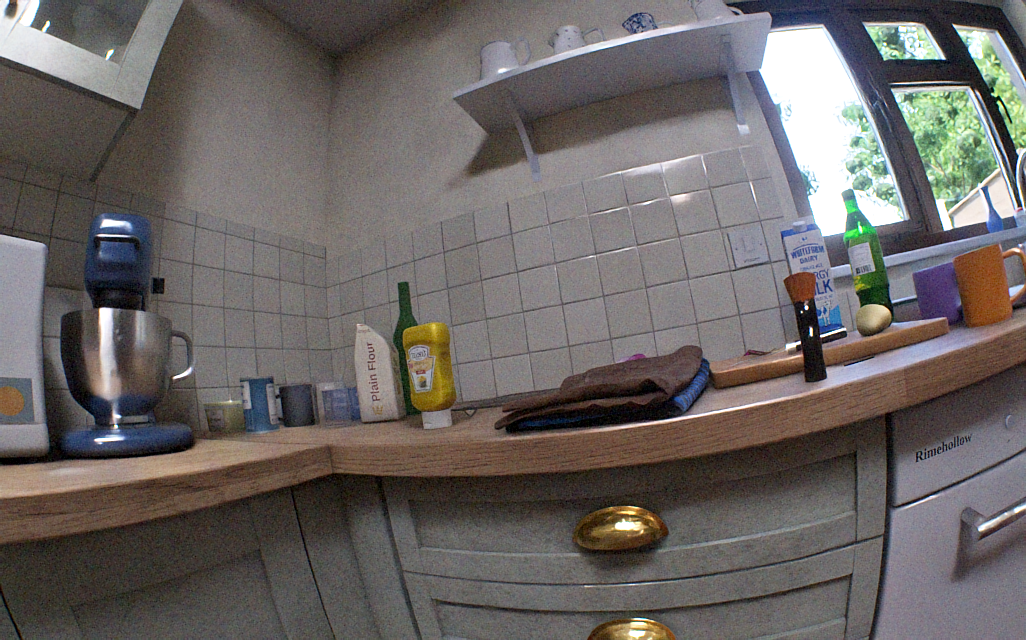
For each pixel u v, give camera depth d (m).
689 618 0.368
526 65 0.895
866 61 0.933
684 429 0.352
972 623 0.218
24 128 0.288
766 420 0.328
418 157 1.239
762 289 0.888
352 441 0.493
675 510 0.391
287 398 0.794
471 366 1.105
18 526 0.099
